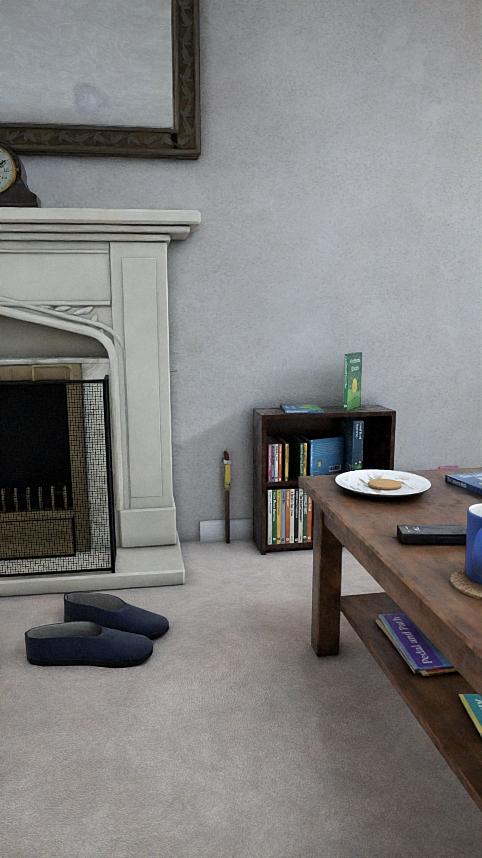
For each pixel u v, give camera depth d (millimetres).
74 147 1799
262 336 2050
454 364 2184
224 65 1875
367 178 2012
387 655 1166
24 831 906
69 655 1359
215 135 1909
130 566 1799
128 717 1182
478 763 871
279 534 2009
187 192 1927
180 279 1972
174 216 1744
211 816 939
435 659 1123
